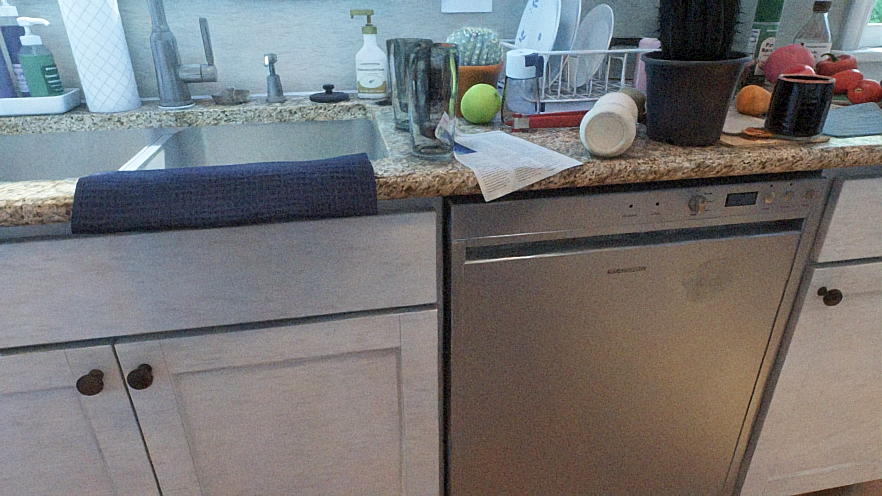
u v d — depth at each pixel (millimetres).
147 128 1068
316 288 745
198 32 1139
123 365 739
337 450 886
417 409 872
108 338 737
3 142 1033
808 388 1044
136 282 693
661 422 993
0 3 1054
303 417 844
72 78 1131
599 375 913
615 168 736
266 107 1095
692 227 856
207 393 792
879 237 903
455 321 807
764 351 964
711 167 762
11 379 717
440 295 811
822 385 1048
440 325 835
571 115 925
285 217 627
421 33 1224
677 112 787
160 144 973
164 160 959
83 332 708
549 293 821
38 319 689
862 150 803
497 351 849
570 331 860
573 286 824
